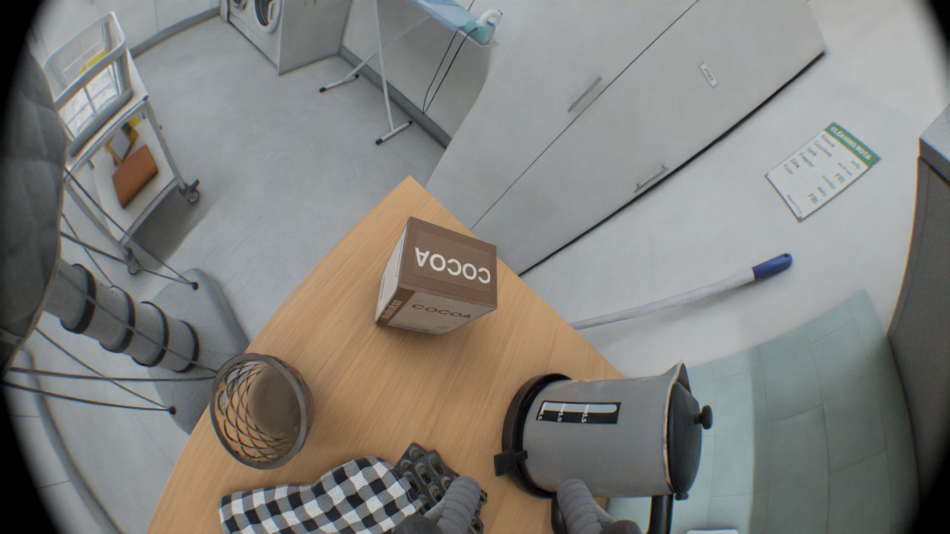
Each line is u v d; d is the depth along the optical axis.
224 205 0.822
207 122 0.829
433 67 1.465
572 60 0.730
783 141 0.362
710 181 0.607
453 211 1.448
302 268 0.982
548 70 0.787
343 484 0.156
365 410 0.227
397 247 0.226
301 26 1.080
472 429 0.280
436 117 1.712
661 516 0.130
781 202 0.334
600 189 0.993
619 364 0.561
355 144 1.397
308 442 0.179
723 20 0.391
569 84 0.789
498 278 0.403
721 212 0.514
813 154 0.254
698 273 0.499
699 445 0.165
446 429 0.264
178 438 0.357
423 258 0.196
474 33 0.906
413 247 0.195
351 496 0.153
